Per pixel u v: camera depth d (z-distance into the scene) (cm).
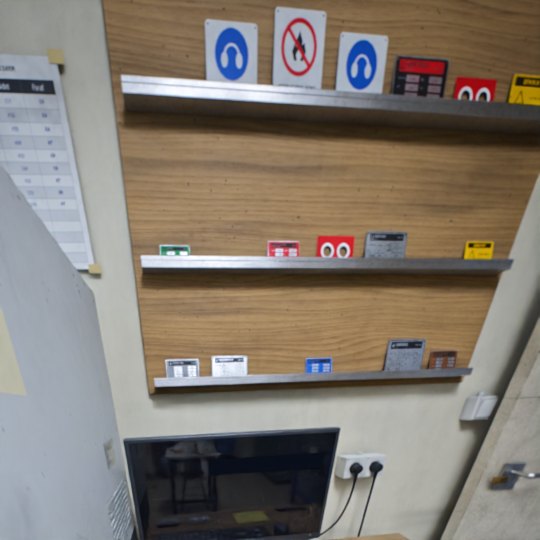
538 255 70.3
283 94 49.7
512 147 59.1
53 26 46.2
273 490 68.8
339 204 60.0
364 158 57.1
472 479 89.0
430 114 53.3
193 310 65.5
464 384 83.6
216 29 47.4
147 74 48.8
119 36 46.6
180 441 60.3
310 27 48.5
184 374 70.9
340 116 53.0
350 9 48.3
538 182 63.5
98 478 46.6
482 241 66.2
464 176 60.4
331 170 57.4
